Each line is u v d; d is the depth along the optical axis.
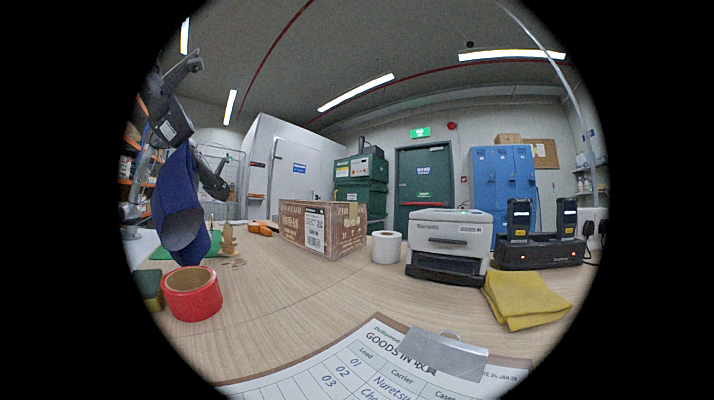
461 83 1.841
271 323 0.120
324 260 0.367
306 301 0.186
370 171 2.204
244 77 1.620
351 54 1.585
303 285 0.232
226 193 0.464
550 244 0.154
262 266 0.271
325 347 0.101
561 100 0.674
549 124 0.970
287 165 2.111
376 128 2.966
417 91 2.336
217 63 1.064
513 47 0.542
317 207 0.401
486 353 0.055
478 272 0.199
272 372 0.052
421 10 0.773
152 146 0.165
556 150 0.927
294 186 2.227
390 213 2.650
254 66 1.463
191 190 0.146
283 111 3.005
